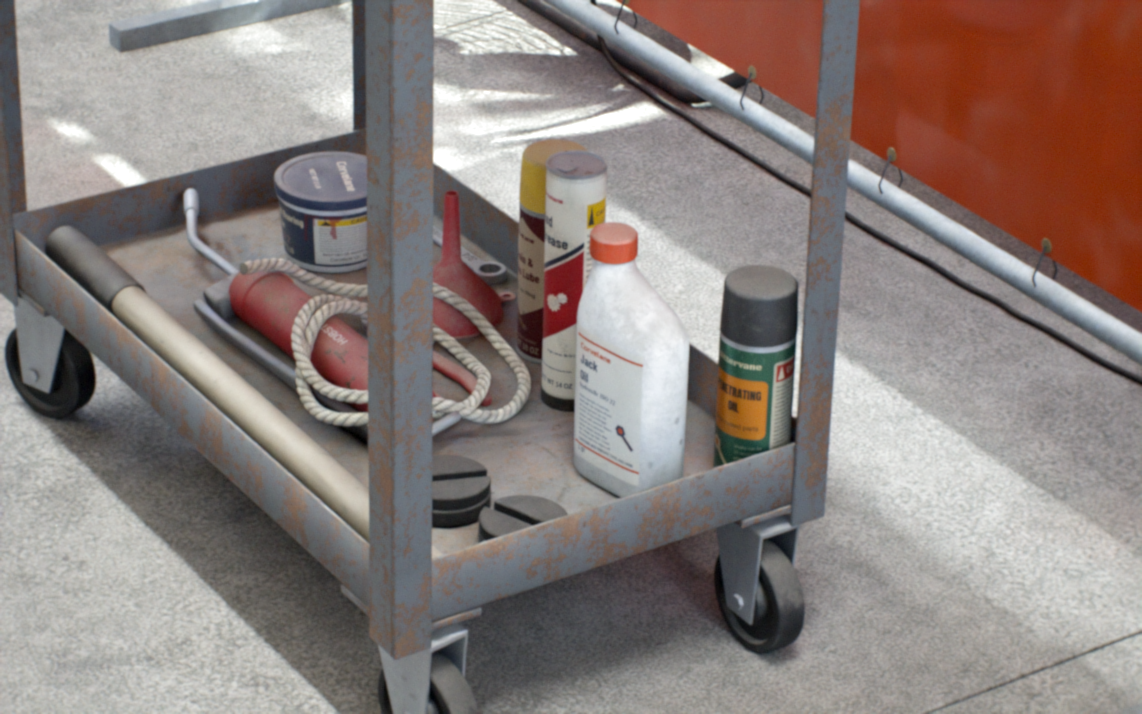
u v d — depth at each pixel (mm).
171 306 3155
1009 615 2994
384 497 2619
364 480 2880
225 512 3123
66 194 3714
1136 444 3270
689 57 4085
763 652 2915
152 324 3050
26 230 3207
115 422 3268
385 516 2626
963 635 2964
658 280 3558
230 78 4002
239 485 2864
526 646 2934
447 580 2680
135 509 3125
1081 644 2955
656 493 2769
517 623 2967
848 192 3758
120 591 3000
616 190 3751
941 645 2949
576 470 2902
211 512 3123
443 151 3833
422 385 2573
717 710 2853
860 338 3452
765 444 2826
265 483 2817
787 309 2774
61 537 3078
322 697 2859
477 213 3260
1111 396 3354
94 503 3133
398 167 2473
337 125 3890
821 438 2843
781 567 2884
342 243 3201
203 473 3185
